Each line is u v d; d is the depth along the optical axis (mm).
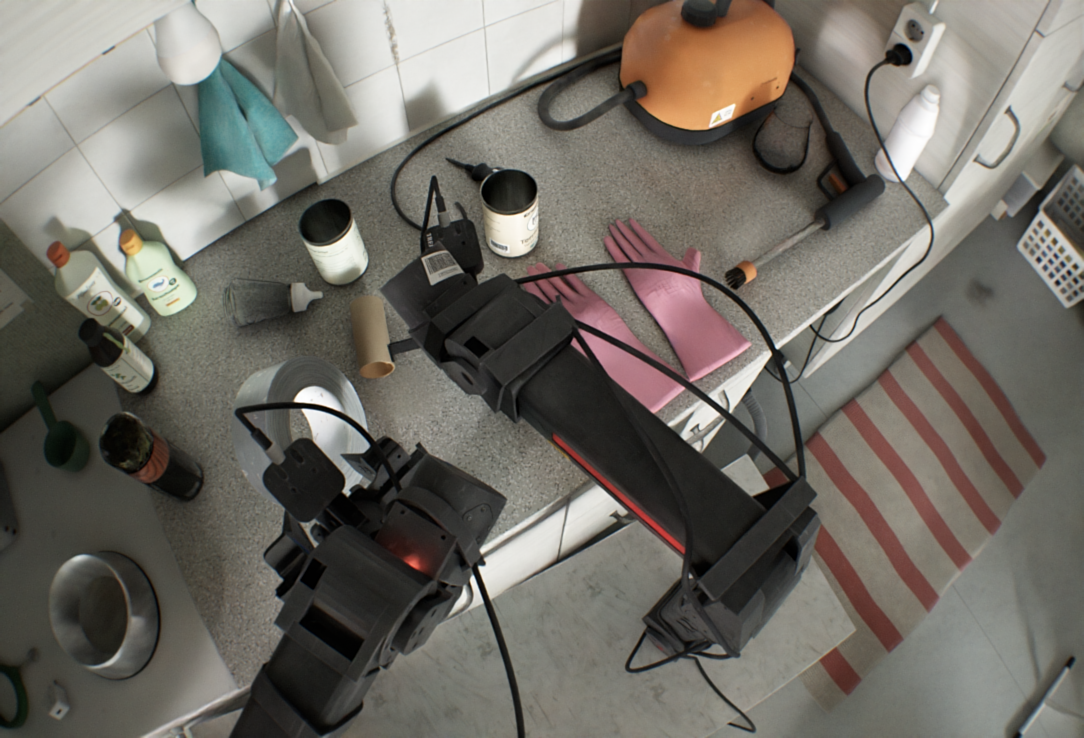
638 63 914
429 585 341
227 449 777
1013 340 1862
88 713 641
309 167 933
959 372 1801
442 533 383
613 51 1101
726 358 823
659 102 930
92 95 595
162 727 648
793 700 1405
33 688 643
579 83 1066
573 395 424
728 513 386
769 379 1803
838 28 975
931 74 857
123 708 653
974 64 768
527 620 773
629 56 925
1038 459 1658
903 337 1865
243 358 835
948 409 1748
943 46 802
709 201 950
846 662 1433
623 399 410
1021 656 1388
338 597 319
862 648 1446
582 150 993
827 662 1437
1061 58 820
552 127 980
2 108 276
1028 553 1532
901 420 1735
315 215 835
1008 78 726
